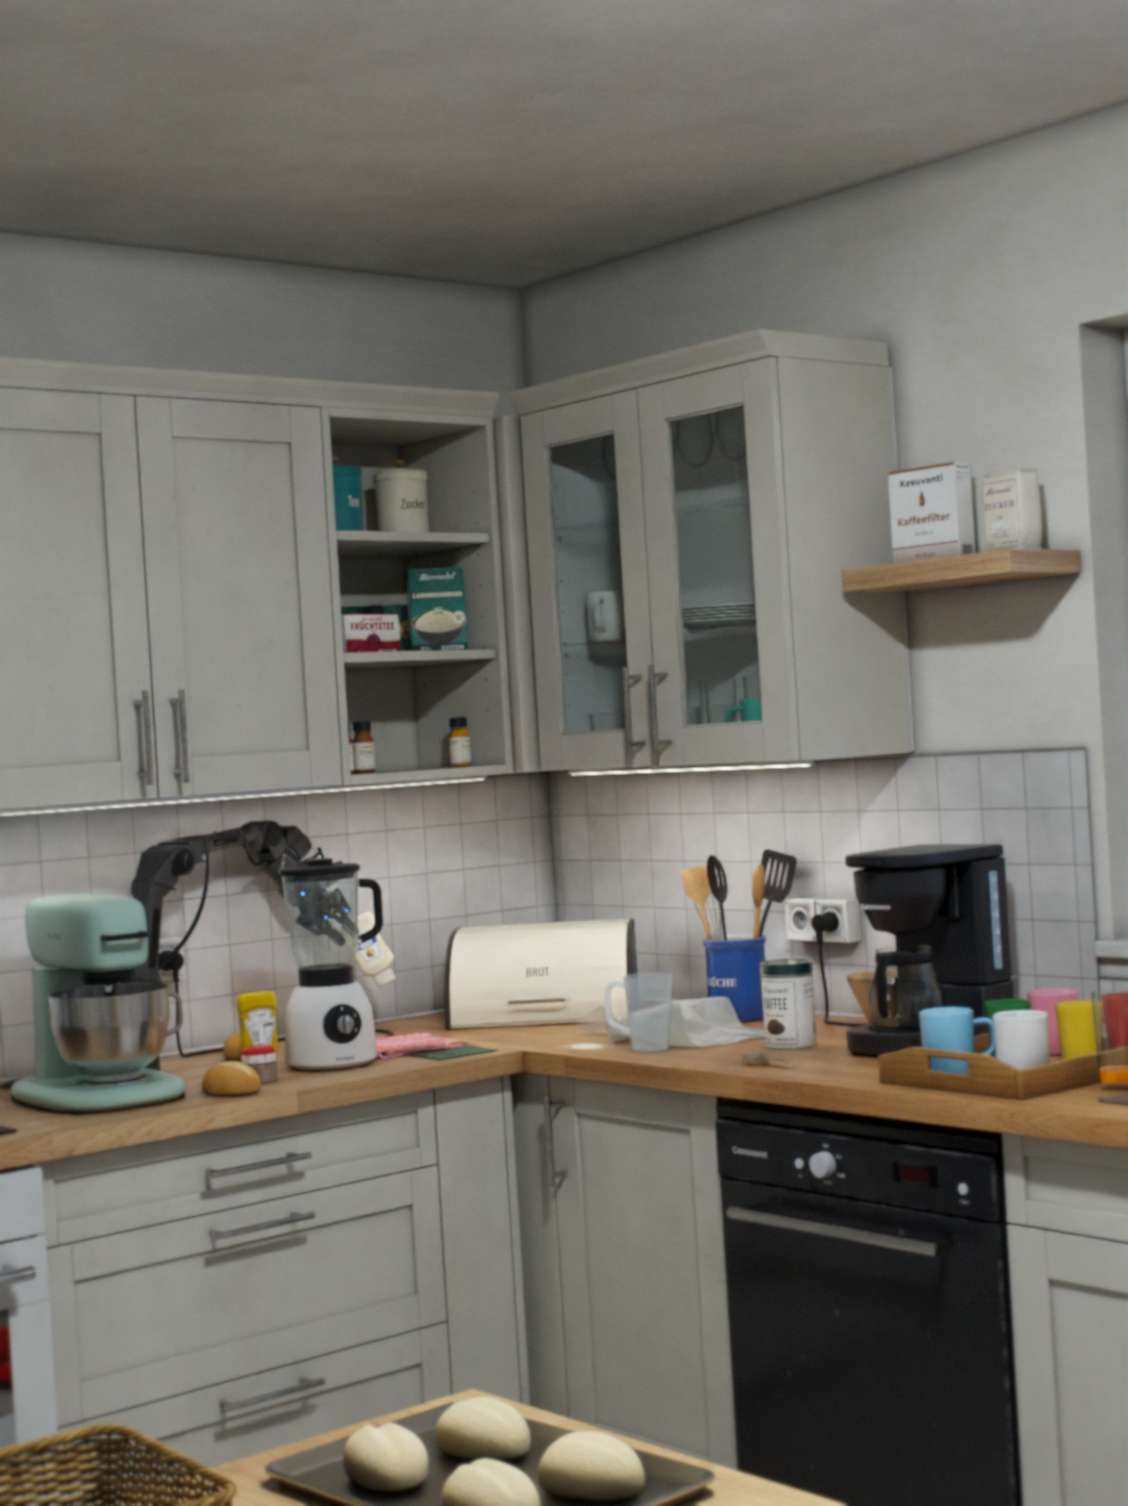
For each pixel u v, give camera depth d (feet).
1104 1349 10.288
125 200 12.872
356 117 11.454
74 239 13.756
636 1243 12.809
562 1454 6.832
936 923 12.553
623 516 13.761
